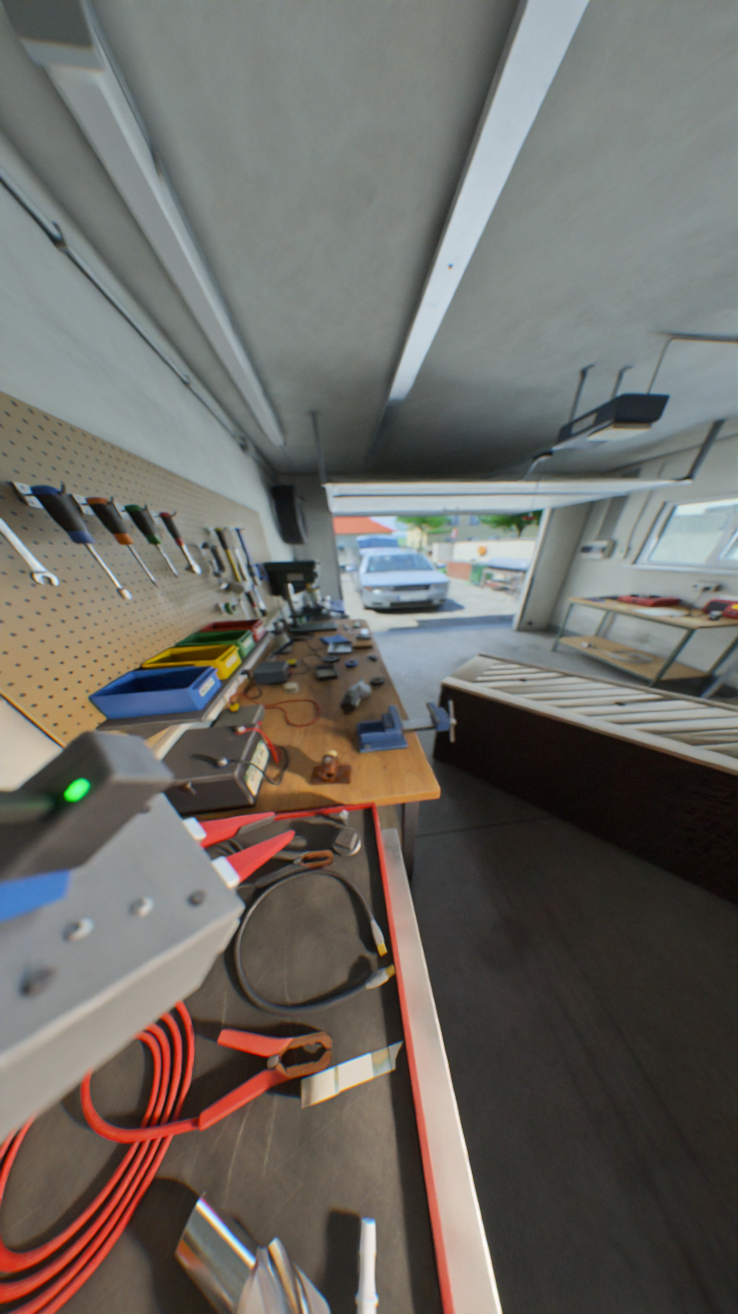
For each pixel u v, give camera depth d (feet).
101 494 1.773
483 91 1.449
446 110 1.509
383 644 12.051
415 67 1.370
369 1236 0.672
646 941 2.918
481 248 2.220
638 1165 1.876
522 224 2.061
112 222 1.967
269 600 5.519
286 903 1.338
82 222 1.962
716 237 2.194
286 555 8.481
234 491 4.530
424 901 3.304
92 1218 0.714
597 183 1.838
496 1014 2.495
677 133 1.622
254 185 1.793
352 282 2.469
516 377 3.969
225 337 2.771
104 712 1.551
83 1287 0.647
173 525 2.289
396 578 16.349
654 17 1.259
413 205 1.925
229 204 1.887
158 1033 0.978
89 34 1.151
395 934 1.200
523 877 3.509
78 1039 0.255
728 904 3.189
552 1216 1.742
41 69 1.342
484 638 12.401
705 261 2.383
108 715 1.567
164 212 1.745
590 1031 2.394
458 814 4.355
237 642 2.358
